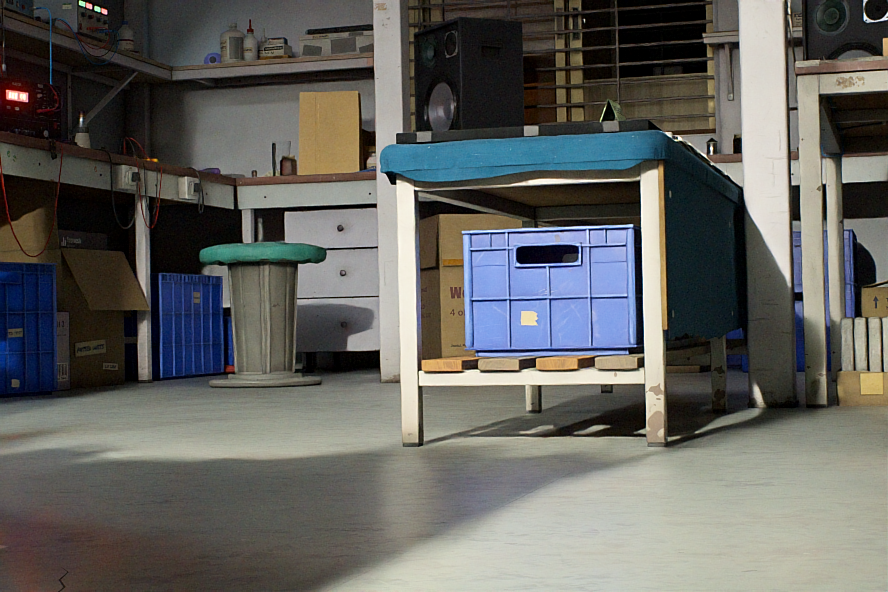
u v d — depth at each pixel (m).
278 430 3.148
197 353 6.598
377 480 2.103
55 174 5.357
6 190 5.625
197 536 1.579
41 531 1.645
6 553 1.488
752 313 3.569
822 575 1.262
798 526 1.557
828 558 1.349
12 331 5.015
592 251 2.748
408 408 2.656
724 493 1.860
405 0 5.589
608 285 2.740
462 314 6.215
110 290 5.727
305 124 6.824
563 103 7.277
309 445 2.739
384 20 5.542
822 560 1.339
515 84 6.825
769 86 3.565
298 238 6.834
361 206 7.519
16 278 5.247
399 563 1.373
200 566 1.381
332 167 6.805
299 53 7.340
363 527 1.621
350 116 6.808
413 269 2.657
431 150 2.612
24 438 3.075
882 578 1.242
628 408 3.650
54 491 2.051
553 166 2.558
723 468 2.165
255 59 7.385
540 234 2.774
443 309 6.198
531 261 3.161
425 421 3.333
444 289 6.201
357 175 6.639
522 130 2.594
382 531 1.587
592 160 2.537
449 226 6.202
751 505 1.737
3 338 4.986
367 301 6.768
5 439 3.058
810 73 3.523
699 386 4.716
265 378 5.390
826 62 3.513
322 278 6.825
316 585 1.267
